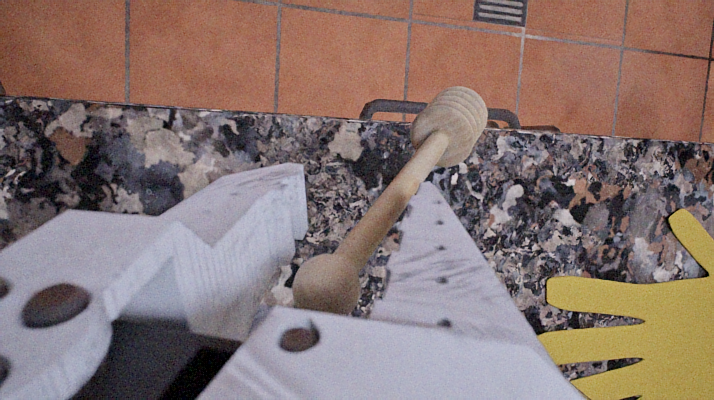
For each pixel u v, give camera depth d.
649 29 1.339
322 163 0.249
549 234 0.290
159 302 0.068
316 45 1.107
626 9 1.315
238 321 0.088
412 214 0.092
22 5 0.951
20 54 0.959
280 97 1.100
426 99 1.191
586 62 1.298
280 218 0.105
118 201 0.226
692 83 1.398
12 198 0.214
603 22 1.298
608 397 0.313
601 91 1.321
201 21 1.039
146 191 0.228
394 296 0.066
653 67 1.357
